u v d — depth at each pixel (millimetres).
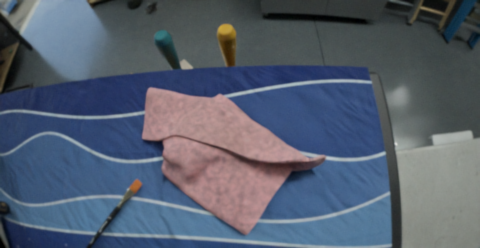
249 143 361
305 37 1731
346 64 1649
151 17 1839
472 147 561
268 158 345
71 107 421
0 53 1611
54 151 386
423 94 1567
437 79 1618
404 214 509
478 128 1453
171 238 339
